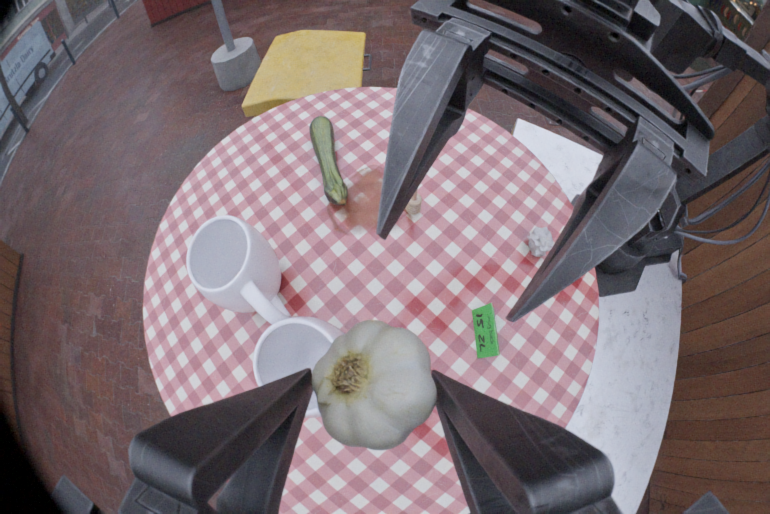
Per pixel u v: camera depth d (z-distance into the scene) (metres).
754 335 0.600
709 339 0.838
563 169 0.579
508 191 0.442
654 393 0.372
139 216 1.363
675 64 0.167
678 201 0.333
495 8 3.113
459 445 0.076
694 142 0.092
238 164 0.416
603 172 0.112
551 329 0.349
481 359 0.325
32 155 1.350
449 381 0.094
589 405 0.365
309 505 0.211
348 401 0.081
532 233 0.387
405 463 0.257
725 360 0.722
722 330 0.774
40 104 1.853
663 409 0.356
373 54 2.294
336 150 0.445
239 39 1.885
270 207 0.387
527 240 0.406
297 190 0.405
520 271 0.383
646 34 0.108
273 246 0.362
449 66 0.095
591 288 0.381
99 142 1.606
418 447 0.268
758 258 0.631
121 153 1.576
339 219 0.391
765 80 0.131
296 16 2.651
